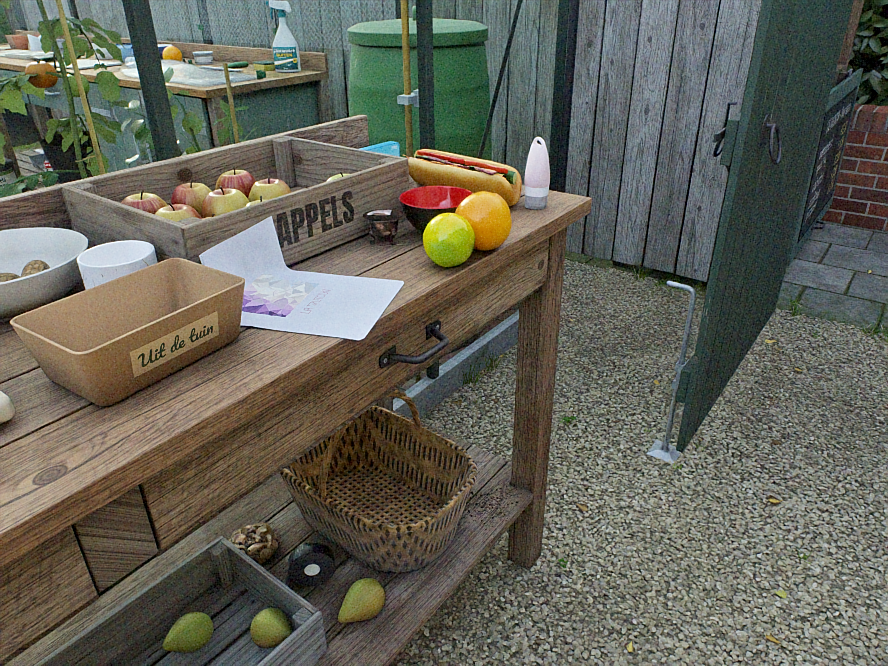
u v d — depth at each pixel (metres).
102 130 1.536
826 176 3.036
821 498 1.737
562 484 1.796
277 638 1.055
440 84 1.978
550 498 1.751
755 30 2.373
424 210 0.951
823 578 1.513
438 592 1.200
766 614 1.428
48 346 0.592
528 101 3.013
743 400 2.142
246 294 0.814
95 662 1.049
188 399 0.626
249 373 0.666
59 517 0.510
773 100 1.535
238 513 1.383
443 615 1.440
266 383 0.651
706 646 1.367
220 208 0.938
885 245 3.331
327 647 1.105
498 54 3.012
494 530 1.333
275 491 1.441
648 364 2.352
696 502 1.734
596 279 2.995
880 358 2.359
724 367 2.002
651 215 2.874
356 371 0.812
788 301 2.780
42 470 0.538
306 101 2.755
